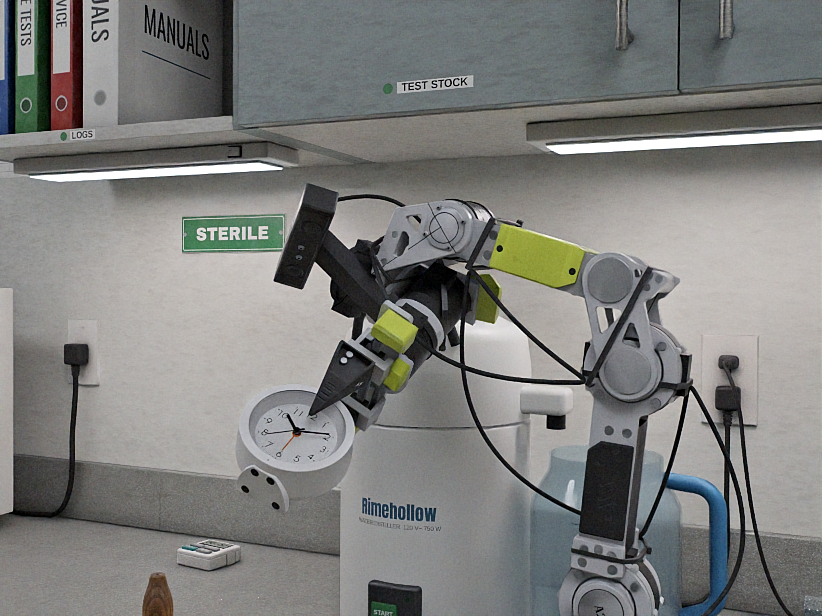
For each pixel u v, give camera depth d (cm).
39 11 125.4
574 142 102.7
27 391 167.1
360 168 139.3
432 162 134.5
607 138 100.8
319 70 103.2
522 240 78.2
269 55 105.8
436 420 98.4
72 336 161.9
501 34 94.6
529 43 93.4
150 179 155.3
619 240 123.7
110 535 150.1
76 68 124.2
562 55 92.0
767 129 94.6
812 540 112.8
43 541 146.3
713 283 118.9
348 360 74.5
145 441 156.3
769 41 84.2
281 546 143.5
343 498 106.3
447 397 98.4
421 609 98.8
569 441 126.8
